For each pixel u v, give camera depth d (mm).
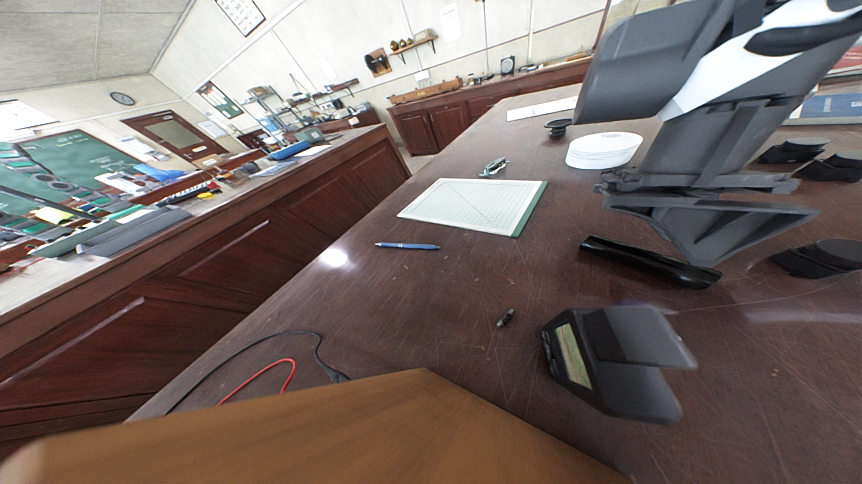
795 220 117
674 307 191
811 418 128
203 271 934
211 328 1009
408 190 535
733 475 120
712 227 146
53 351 674
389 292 290
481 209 379
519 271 263
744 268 201
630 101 132
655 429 140
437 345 218
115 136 4618
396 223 426
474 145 675
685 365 62
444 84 2249
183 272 884
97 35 2969
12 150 1341
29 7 2207
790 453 121
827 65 100
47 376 673
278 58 3241
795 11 92
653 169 156
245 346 281
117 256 722
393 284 299
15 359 623
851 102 337
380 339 239
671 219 155
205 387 249
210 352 288
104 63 3775
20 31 2475
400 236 387
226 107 4921
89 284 688
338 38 2664
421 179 569
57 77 3729
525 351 194
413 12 2172
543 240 292
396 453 66
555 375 160
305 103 3901
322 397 81
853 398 130
